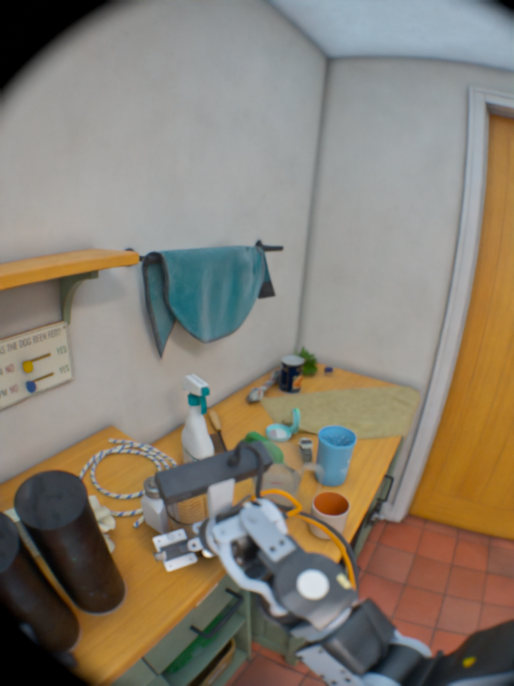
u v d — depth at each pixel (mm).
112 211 639
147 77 565
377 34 916
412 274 1356
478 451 1472
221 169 908
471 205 1157
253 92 900
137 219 709
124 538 472
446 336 1337
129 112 572
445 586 1250
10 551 259
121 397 796
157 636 325
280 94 1021
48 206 494
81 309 637
